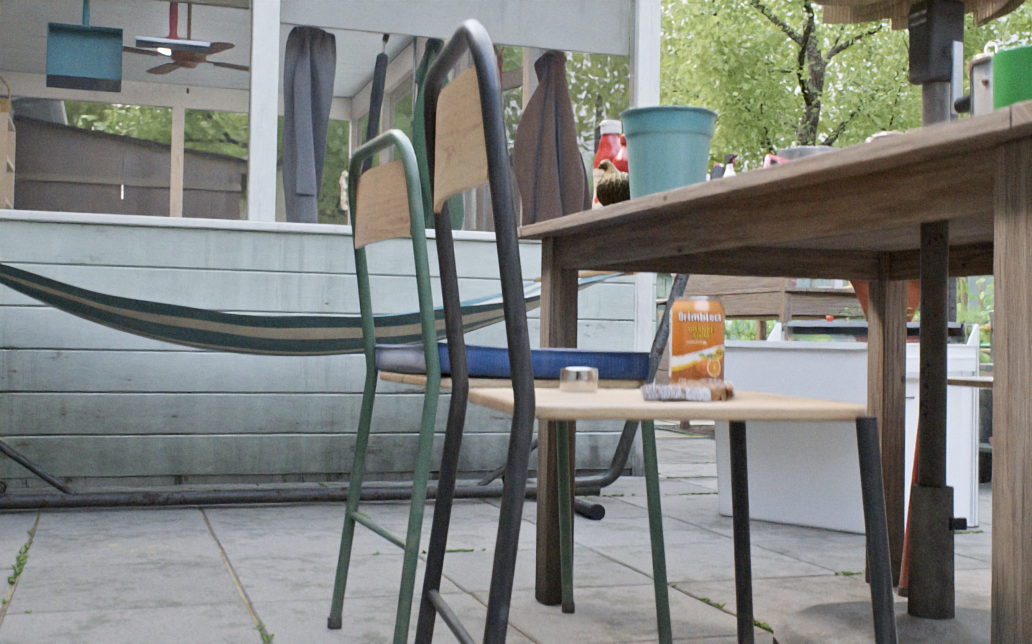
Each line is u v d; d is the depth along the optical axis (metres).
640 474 4.656
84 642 2.037
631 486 4.350
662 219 1.962
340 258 4.322
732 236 1.739
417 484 1.825
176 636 2.089
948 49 1.895
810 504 3.440
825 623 1.931
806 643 1.836
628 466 4.641
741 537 1.589
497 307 3.541
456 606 2.362
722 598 2.482
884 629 1.234
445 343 1.865
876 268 2.648
